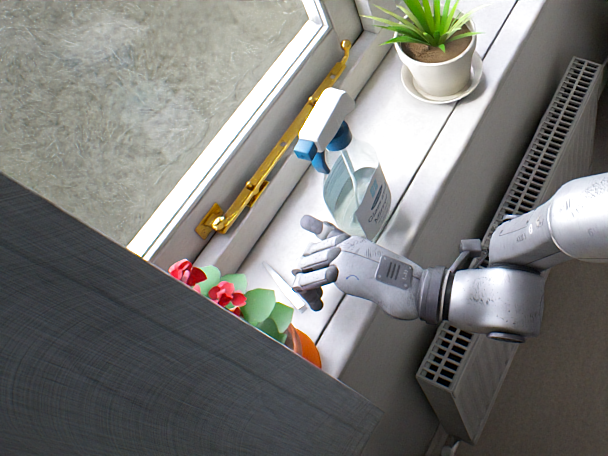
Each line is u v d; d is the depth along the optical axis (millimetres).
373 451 1204
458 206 1224
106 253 297
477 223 1377
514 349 1618
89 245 287
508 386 1730
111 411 380
